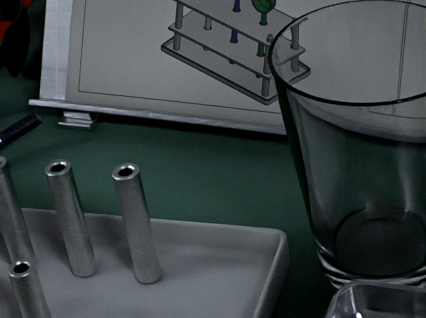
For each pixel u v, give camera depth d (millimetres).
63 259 573
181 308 531
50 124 681
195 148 637
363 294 500
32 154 658
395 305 497
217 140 640
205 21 630
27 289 500
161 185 614
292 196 589
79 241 543
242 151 628
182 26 636
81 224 539
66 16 668
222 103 632
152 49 646
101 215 568
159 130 657
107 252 572
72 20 666
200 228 551
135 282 550
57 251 578
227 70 628
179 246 563
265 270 543
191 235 557
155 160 634
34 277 500
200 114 639
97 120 672
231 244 552
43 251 580
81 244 545
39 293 506
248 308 524
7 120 693
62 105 664
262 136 636
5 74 739
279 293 533
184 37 637
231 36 625
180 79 641
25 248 561
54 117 686
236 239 549
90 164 641
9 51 705
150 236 531
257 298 528
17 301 553
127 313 534
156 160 633
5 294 558
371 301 501
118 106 661
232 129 646
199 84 637
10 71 716
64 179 519
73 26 666
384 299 497
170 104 646
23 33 716
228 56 627
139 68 651
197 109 639
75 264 553
